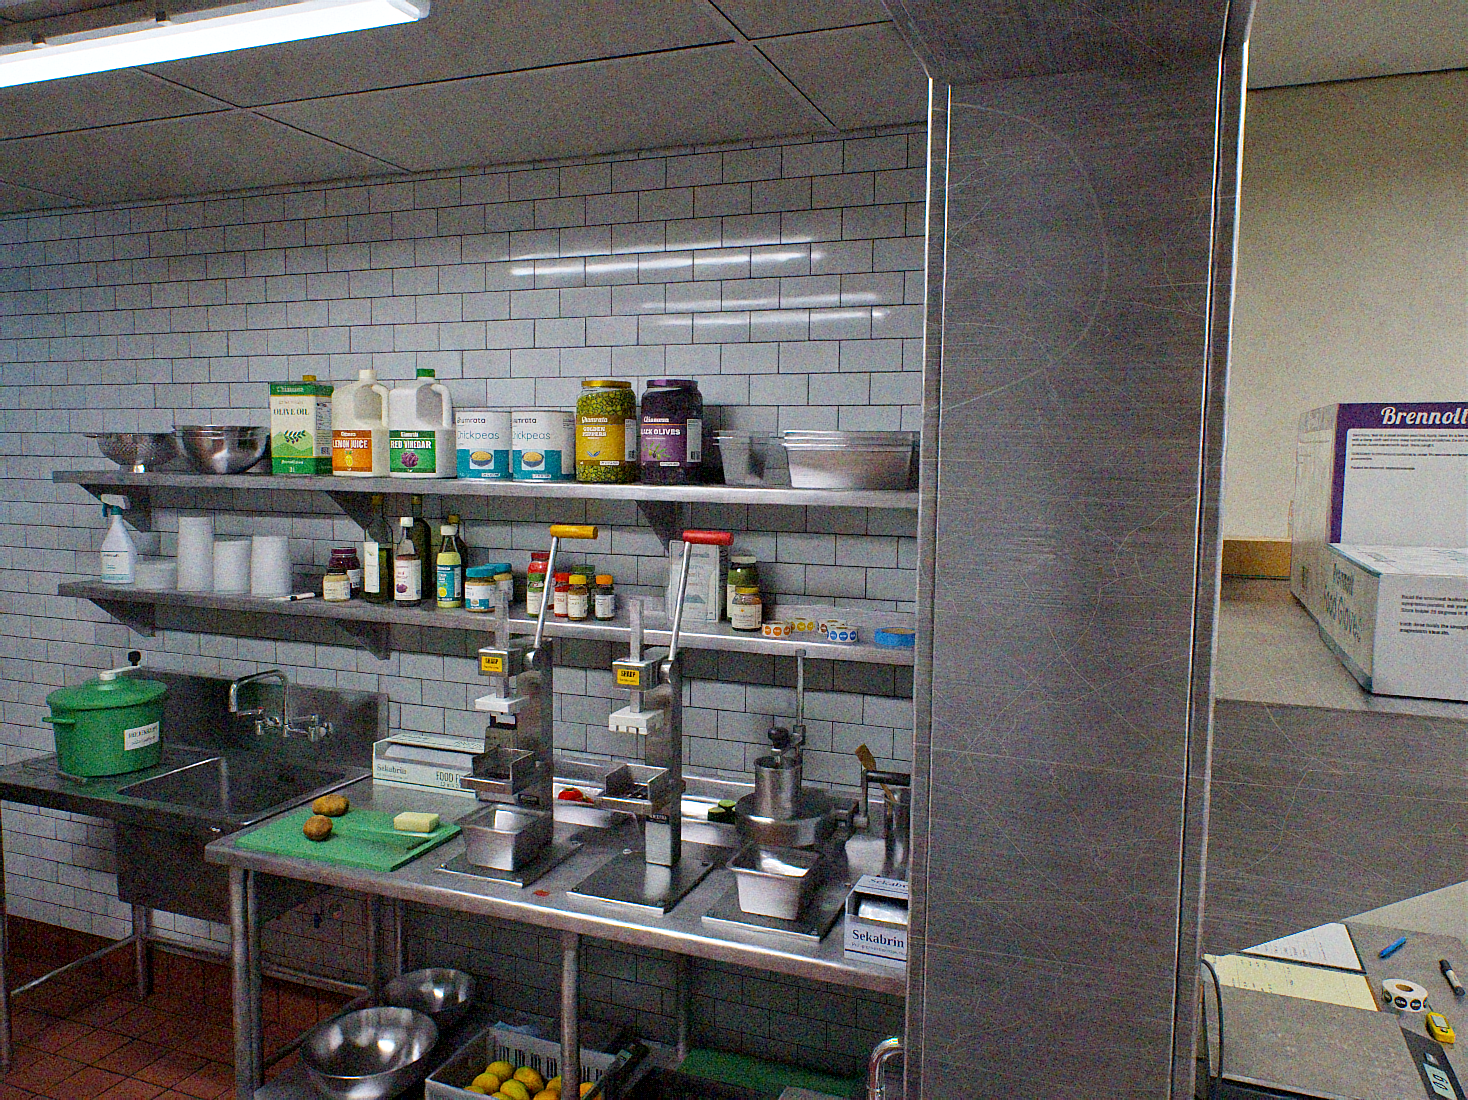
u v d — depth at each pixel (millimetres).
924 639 564
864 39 2018
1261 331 2308
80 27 1914
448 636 3131
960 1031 569
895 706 2666
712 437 2786
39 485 3692
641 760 2935
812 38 2015
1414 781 542
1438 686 570
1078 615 530
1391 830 590
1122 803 530
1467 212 2159
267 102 2426
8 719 3844
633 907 2249
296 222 3210
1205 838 523
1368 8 1853
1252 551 1120
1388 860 591
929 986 573
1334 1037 1756
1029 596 538
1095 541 524
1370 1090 1611
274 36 1840
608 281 2855
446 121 2554
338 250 3163
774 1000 2848
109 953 3509
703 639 2527
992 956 559
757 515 2757
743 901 2207
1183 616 513
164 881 2919
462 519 3084
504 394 2998
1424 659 571
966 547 547
